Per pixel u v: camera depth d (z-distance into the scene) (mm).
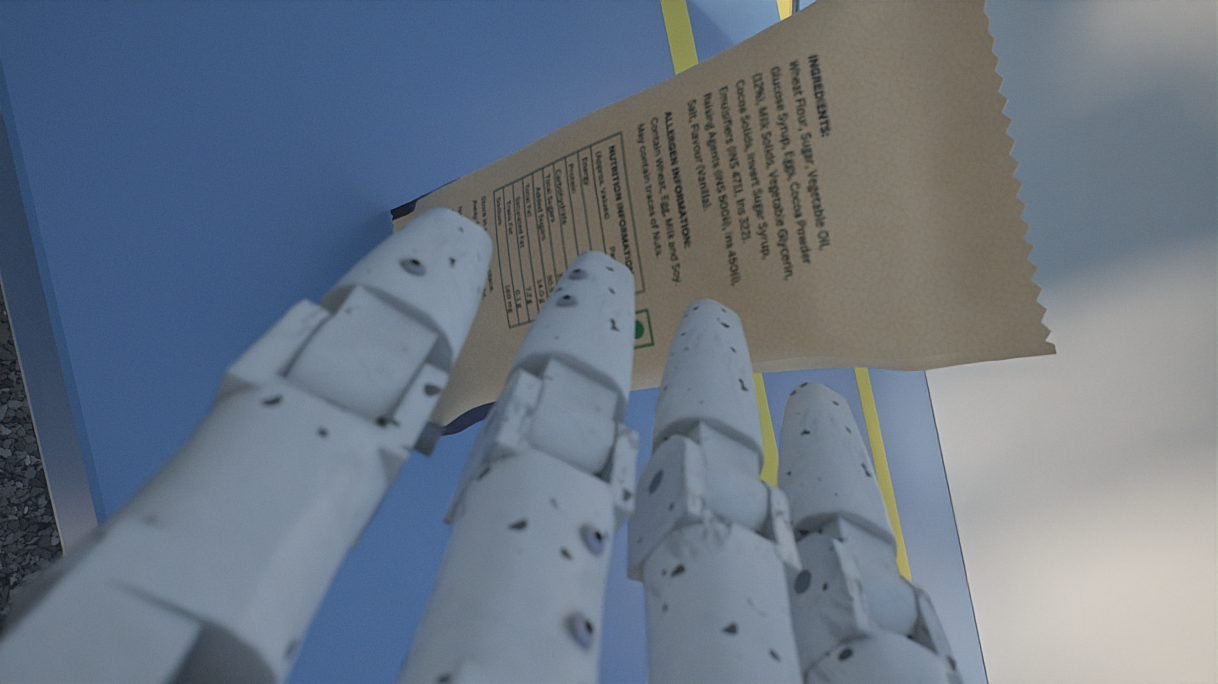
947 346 123
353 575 200
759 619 60
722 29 468
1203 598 641
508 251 174
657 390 339
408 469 220
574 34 330
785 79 131
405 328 65
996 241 120
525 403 66
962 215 123
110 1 173
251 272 190
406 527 216
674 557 66
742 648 56
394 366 59
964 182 123
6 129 154
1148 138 617
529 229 169
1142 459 653
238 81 196
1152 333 635
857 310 127
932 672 68
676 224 143
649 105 148
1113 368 656
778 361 137
